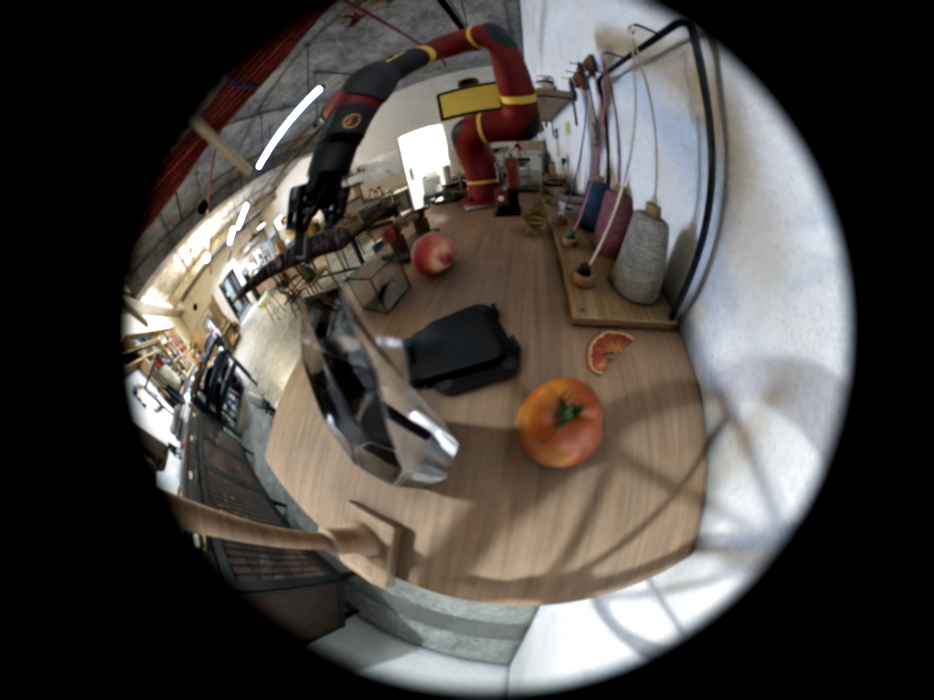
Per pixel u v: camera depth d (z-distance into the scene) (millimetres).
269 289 3651
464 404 218
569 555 86
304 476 139
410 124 2287
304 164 2365
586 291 288
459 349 242
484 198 672
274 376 1363
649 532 69
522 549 102
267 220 3498
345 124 90
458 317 277
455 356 236
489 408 212
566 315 286
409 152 3302
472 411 212
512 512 134
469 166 588
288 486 114
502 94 269
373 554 71
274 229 3942
